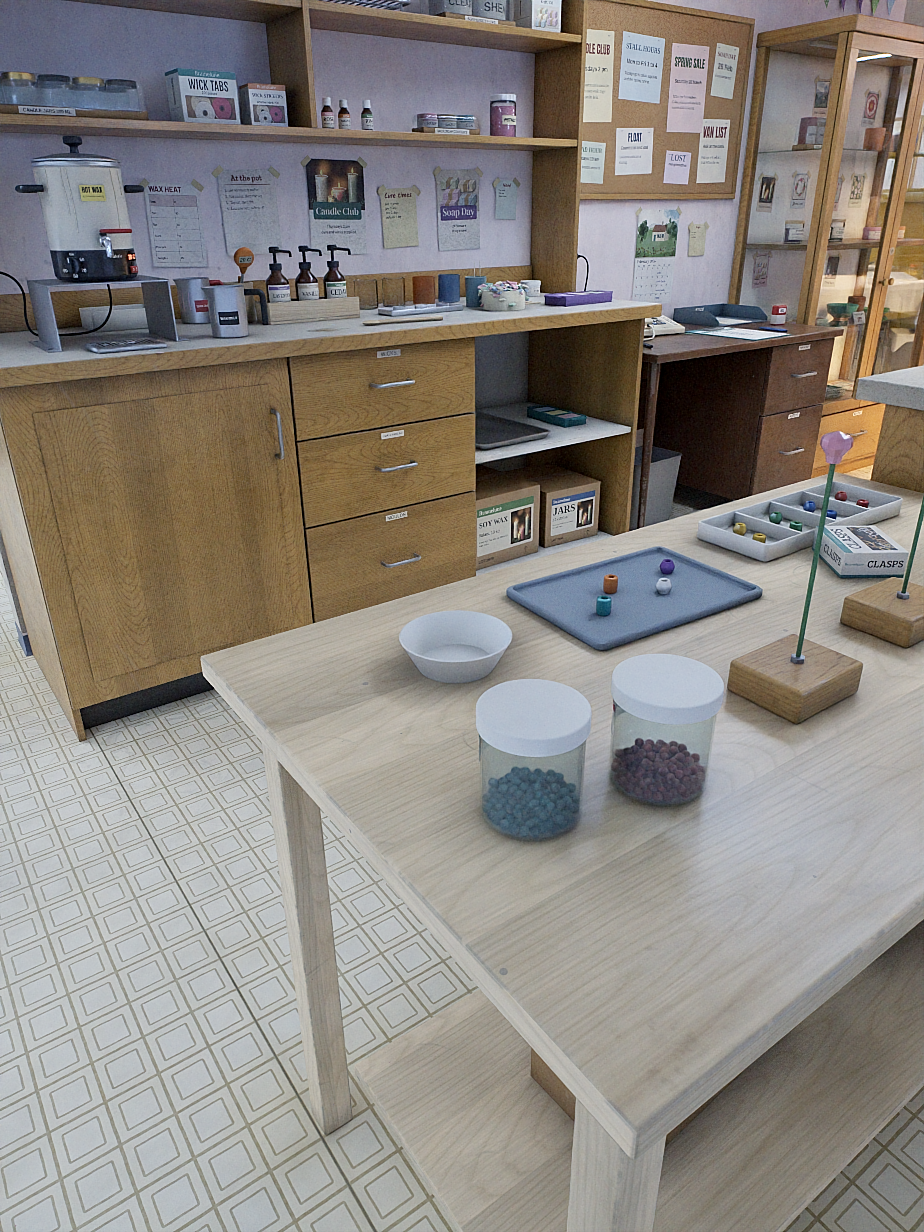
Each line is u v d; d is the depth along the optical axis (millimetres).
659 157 3196
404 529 2393
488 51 2671
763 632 934
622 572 1081
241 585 2153
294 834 954
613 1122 445
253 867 1667
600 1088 452
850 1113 975
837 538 1097
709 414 3404
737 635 928
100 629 1980
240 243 2430
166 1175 1134
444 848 623
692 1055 468
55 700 2252
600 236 3181
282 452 2054
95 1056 1295
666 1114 442
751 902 571
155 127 2011
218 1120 1202
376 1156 1153
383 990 1399
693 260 3505
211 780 1925
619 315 2535
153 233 2290
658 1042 476
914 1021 1084
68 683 1983
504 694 636
